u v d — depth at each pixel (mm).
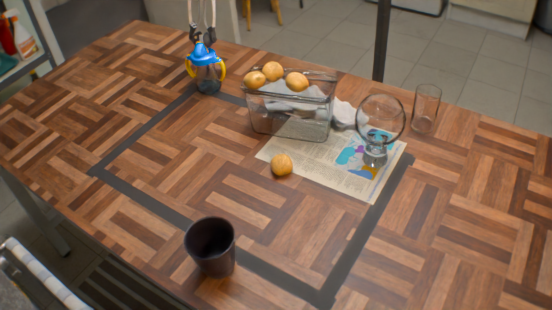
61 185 944
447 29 2744
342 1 3170
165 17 2871
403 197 834
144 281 1531
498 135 939
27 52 1890
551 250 700
